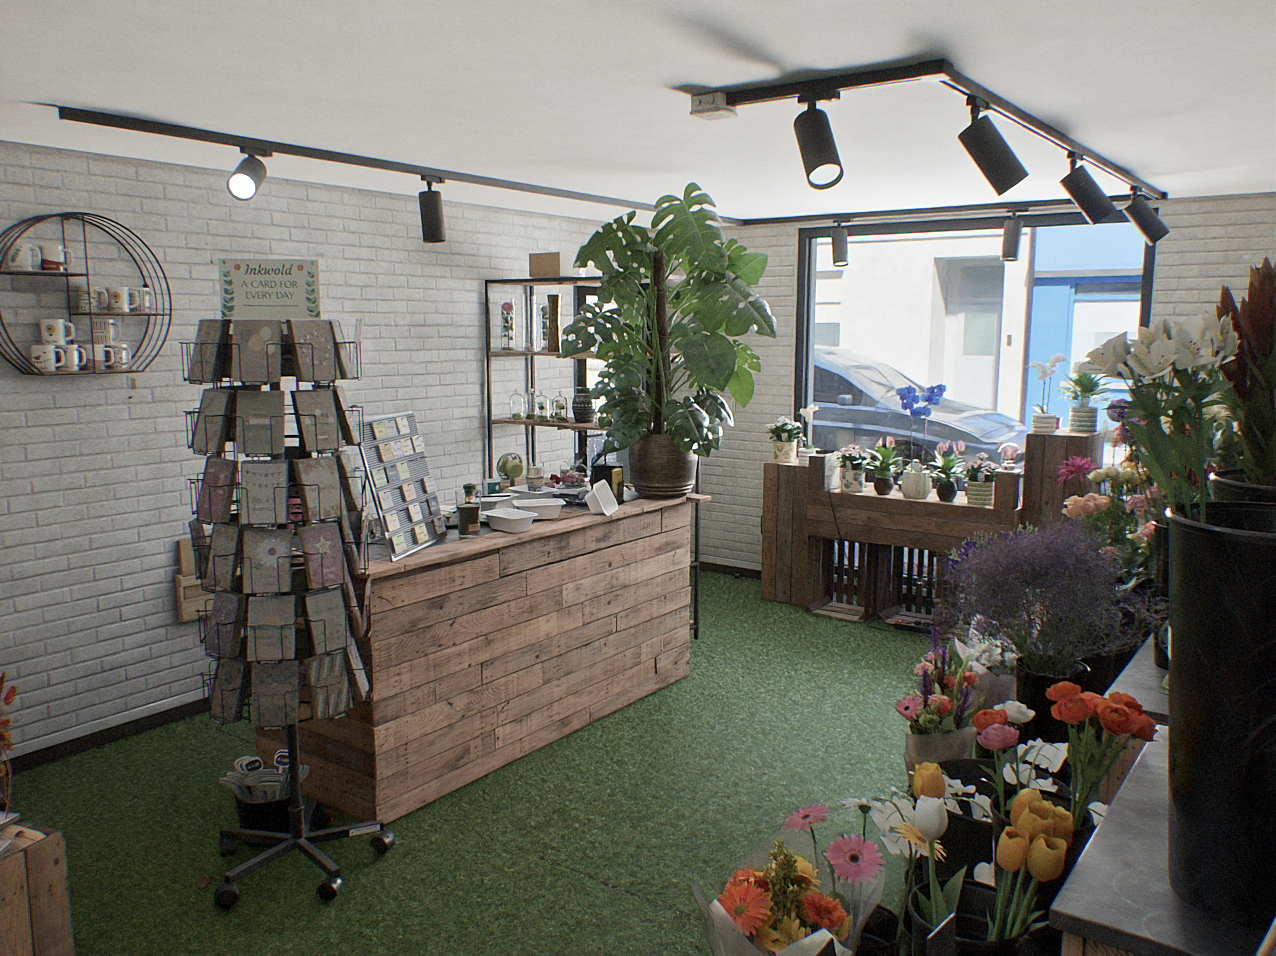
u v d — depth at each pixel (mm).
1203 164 4205
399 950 2840
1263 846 1046
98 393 4087
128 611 4268
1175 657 1101
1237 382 1367
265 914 3010
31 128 3500
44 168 3851
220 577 2951
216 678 3091
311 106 3135
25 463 3892
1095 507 3644
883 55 2526
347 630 3058
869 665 5224
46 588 3996
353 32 2340
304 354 2863
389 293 5223
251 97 3013
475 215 5660
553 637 4191
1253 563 1001
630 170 4411
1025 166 4271
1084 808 1584
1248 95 2951
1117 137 3611
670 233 4519
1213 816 1070
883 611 6035
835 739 4326
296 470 2920
